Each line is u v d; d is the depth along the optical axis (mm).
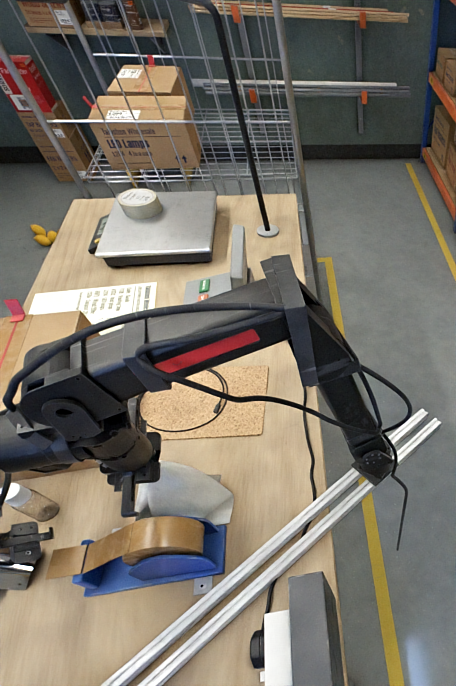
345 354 443
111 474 524
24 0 787
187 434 823
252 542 714
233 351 398
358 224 2881
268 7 2445
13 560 592
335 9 2577
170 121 1283
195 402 869
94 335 830
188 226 1150
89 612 635
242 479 781
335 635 564
